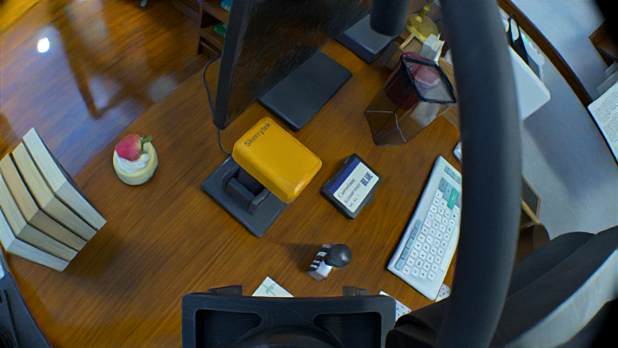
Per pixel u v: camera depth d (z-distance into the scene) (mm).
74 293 361
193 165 514
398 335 61
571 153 1096
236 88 361
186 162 512
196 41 1606
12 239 223
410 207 606
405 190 620
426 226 576
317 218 539
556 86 975
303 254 505
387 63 764
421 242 557
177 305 412
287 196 363
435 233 579
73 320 342
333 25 511
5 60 1167
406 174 639
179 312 409
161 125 526
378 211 580
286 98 606
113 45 1441
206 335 136
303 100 617
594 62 752
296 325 127
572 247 52
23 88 1159
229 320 139
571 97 943
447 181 647
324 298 136
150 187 475
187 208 481
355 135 641
